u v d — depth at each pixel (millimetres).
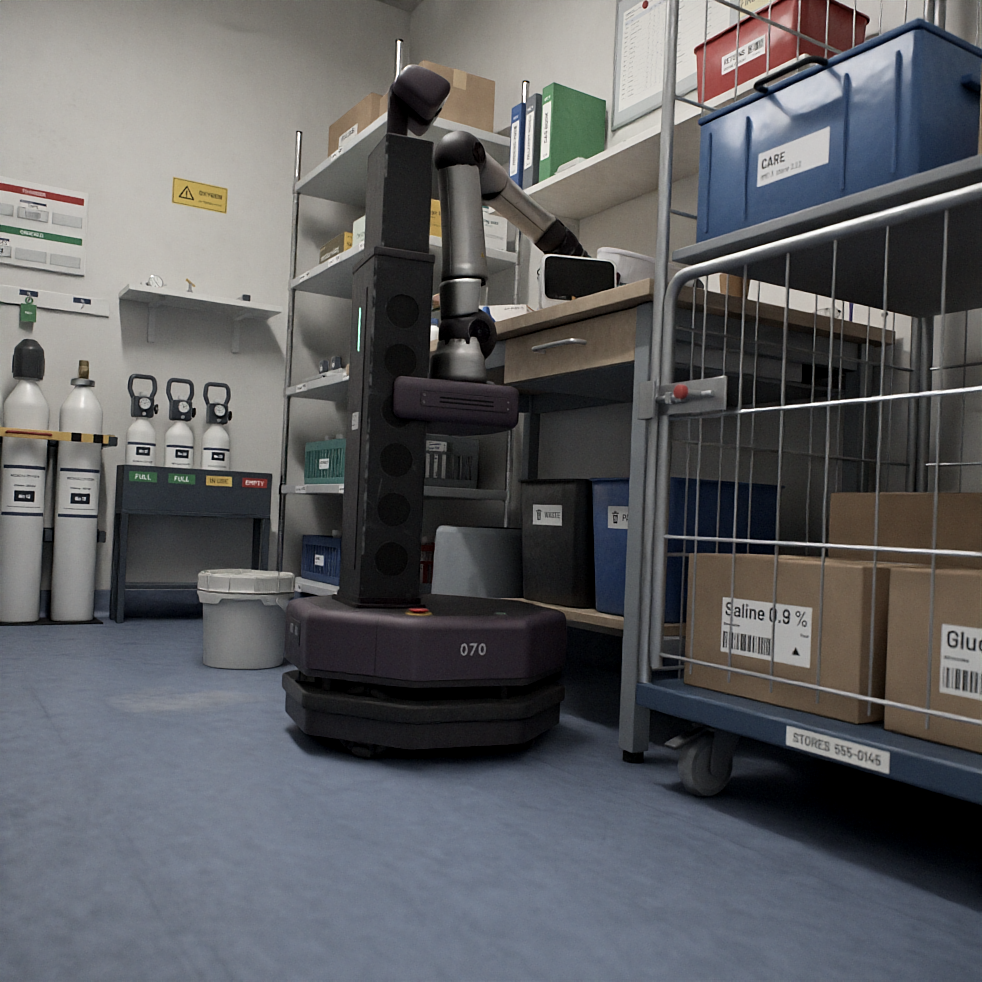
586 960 941
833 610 1337
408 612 1679
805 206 1376
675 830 1354
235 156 3780
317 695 1674
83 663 2524
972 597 1173
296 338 3920
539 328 2024
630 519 1744
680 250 1565
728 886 1152
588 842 1288
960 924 1068
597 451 2912
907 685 1245
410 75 1938
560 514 2118
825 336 1978
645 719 1729
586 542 2073
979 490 1872
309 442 3732
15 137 3377
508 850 1243
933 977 937
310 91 3937
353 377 1854
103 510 3545
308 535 3712
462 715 1636
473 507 3531
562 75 3157
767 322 1868
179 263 3675
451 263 1868
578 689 2455
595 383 2061
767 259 1398
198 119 3704
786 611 1404
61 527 3314
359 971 899
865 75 1299
